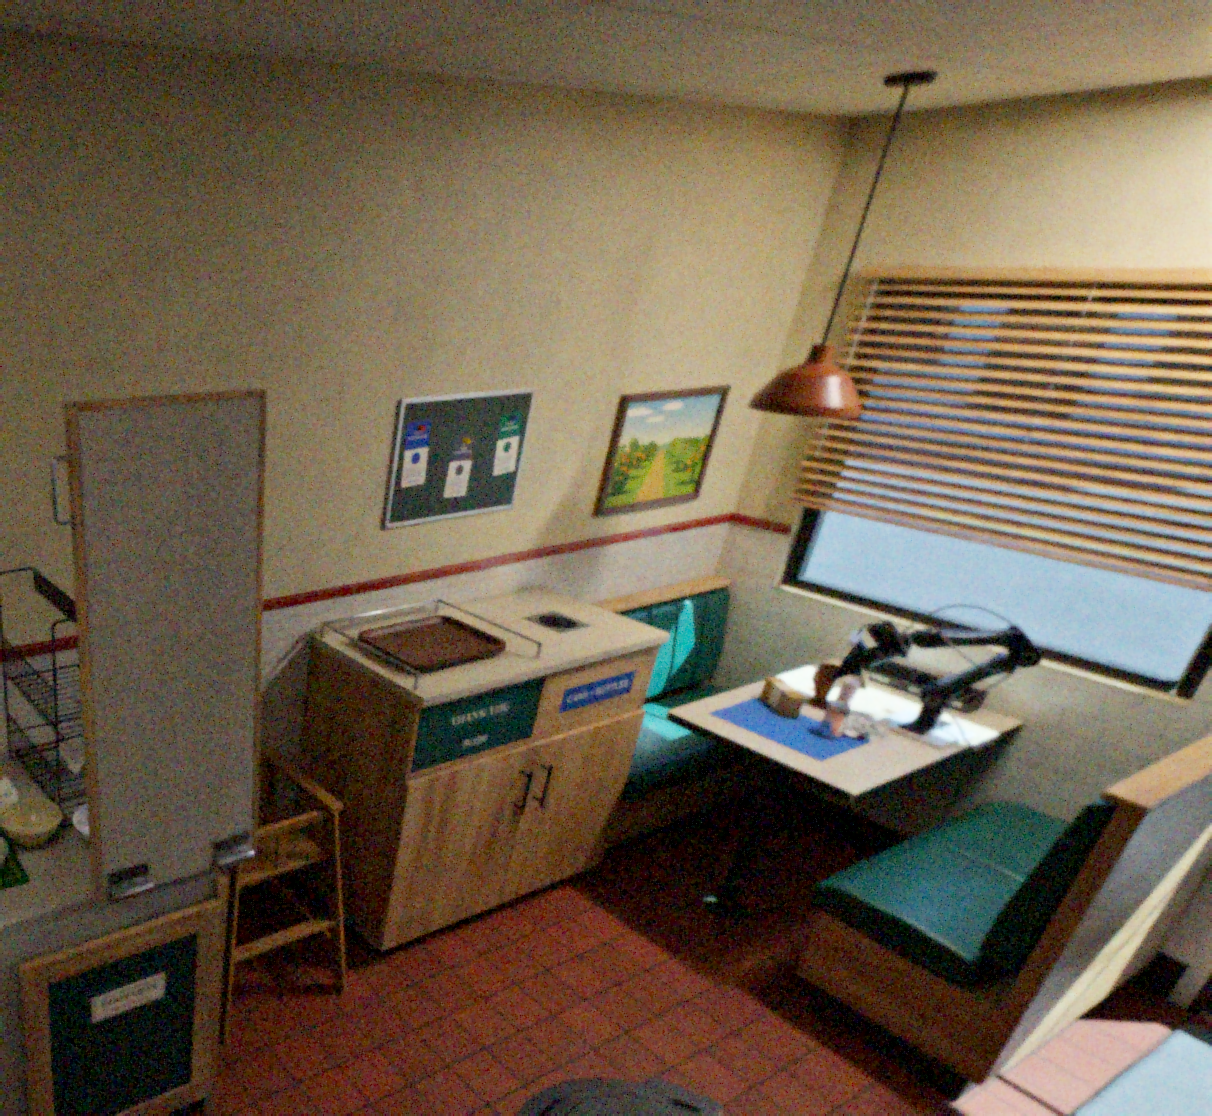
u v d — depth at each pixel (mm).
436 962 3097
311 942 3187
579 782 3178
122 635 1823
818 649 3674
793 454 3621
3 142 2026
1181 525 2693
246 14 1834
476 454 3049
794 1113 2552
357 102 2367
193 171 2245
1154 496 2719
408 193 2544
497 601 3342
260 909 3348
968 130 2973
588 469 3349
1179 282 2626
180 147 2207
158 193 2227
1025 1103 2582
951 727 3056
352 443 2806
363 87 2358
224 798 2085
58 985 2048
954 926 2593
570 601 3341
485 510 3173
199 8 1789
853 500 3453
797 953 3136
